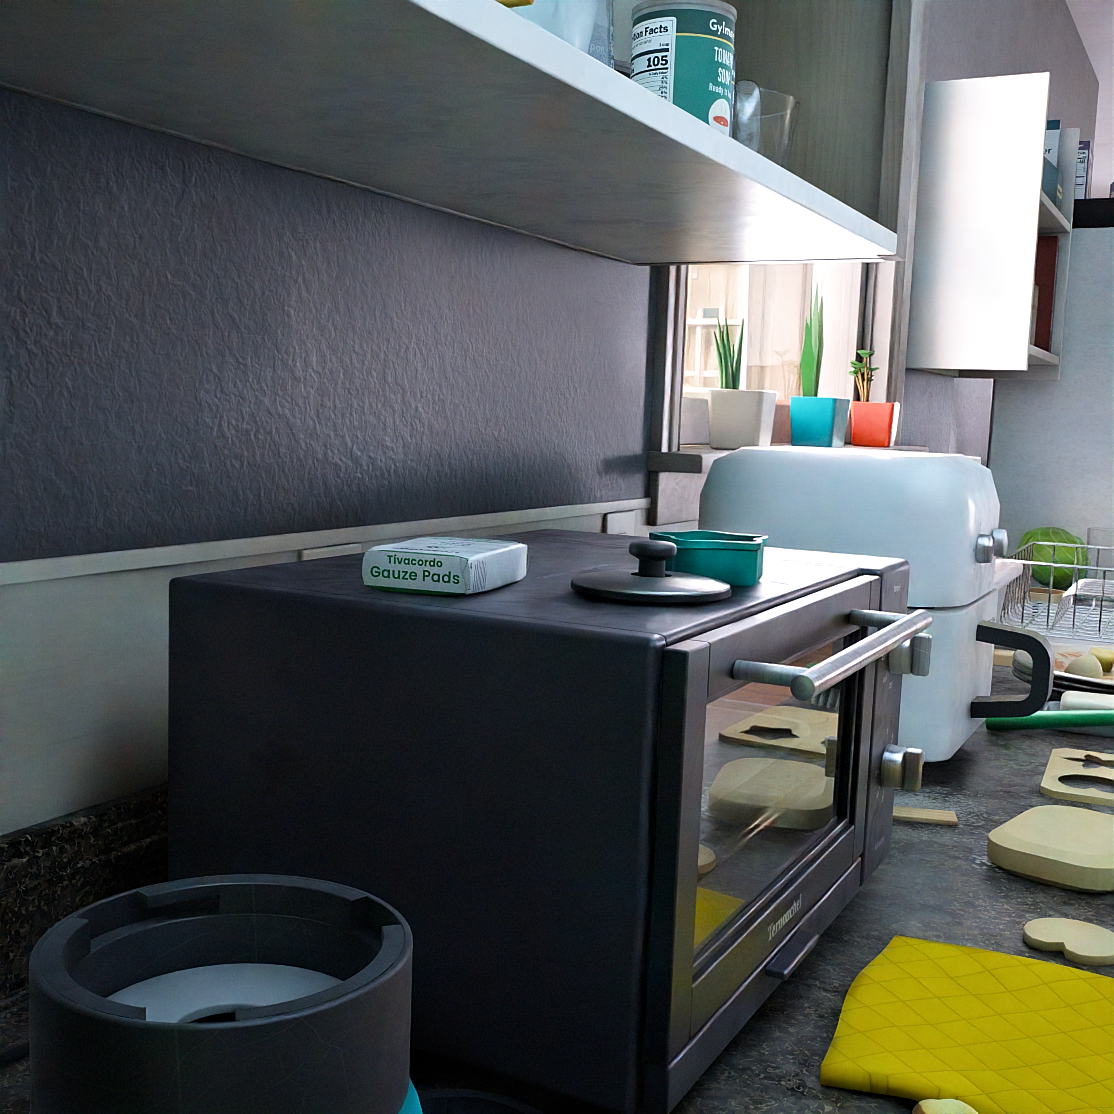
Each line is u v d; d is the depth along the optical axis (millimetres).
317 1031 368
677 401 1478
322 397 931
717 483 1257
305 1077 367
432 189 943
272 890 462
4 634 706
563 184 902
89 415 745
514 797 586
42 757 736
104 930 441
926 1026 691
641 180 875
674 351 1450
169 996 435
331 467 947
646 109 703
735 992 645
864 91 1232
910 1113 620
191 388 815
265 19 537
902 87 1192
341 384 949
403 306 1009
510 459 1178
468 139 762
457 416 1092
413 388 1031
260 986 445
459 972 608
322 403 931
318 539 935
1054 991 738
